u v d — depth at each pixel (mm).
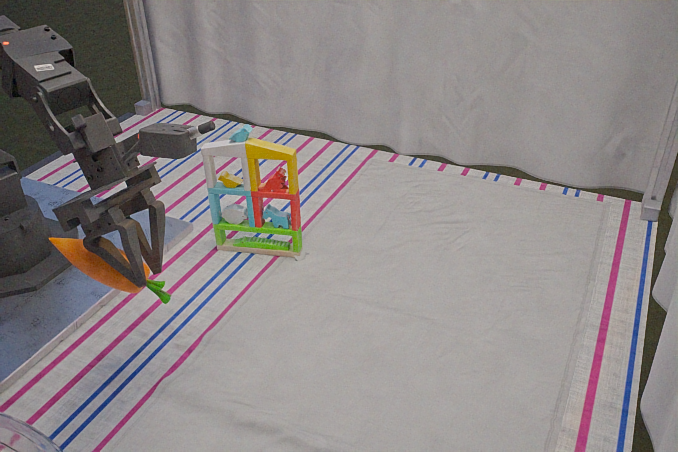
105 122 648
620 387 798
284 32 1316
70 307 915
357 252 1040
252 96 1426
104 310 931
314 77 1353
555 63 1123
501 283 970
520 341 866
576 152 1172
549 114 1169
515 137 1238
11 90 666
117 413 774
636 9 1017
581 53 1089
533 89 1172
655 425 723
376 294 952
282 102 1409
